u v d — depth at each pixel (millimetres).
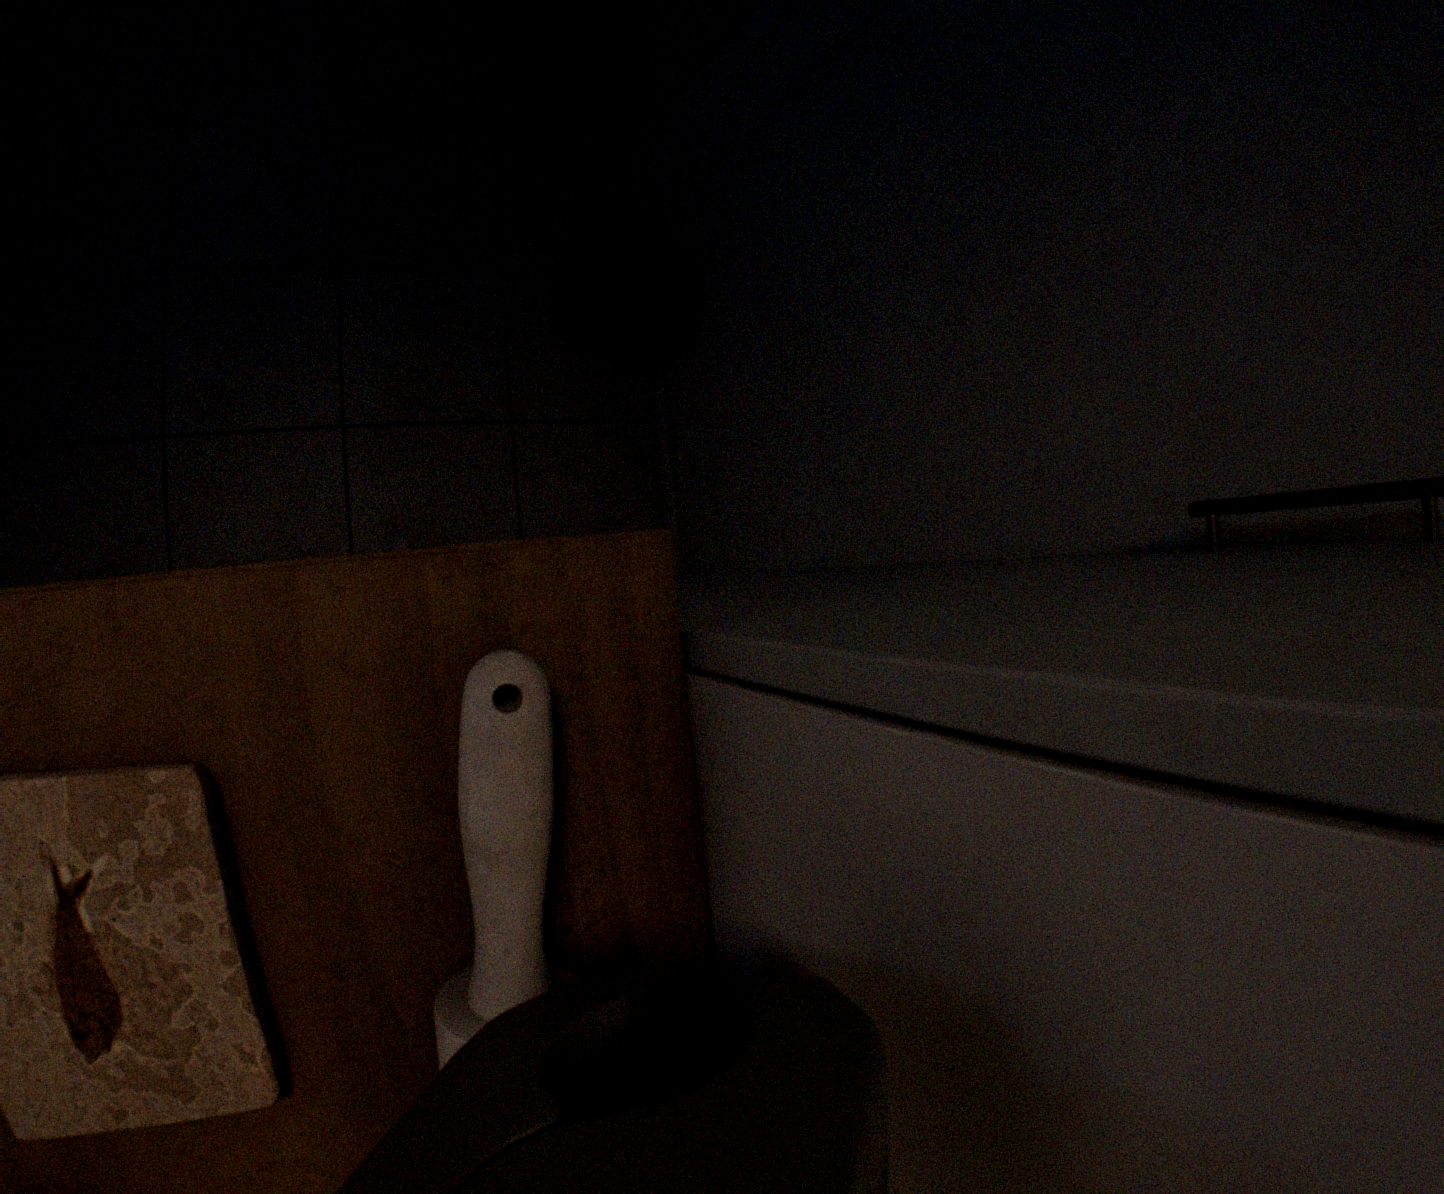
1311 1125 57
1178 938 80
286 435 923
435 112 1028
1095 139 407
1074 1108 95
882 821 146
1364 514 290
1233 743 75
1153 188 377
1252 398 345
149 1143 142
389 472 1000
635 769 230
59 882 134
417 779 194
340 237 957
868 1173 61
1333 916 60
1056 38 411
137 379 812
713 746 226
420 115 1015
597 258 1070
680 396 1127
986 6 459
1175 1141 76
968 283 550
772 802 192
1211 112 324
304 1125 167
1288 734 68
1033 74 439
